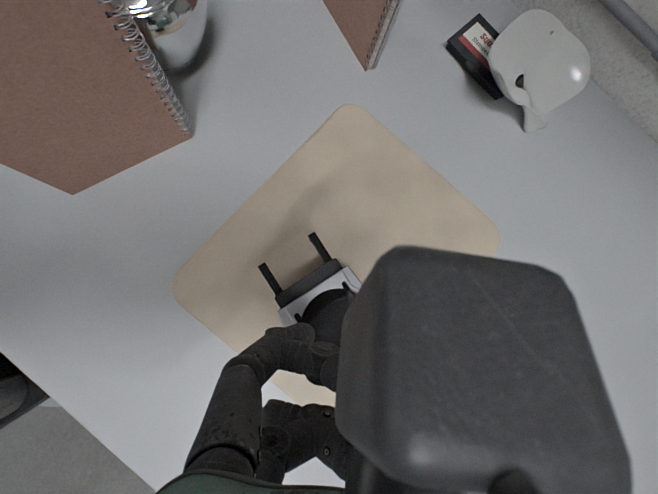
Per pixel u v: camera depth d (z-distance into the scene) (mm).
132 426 266
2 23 148
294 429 129
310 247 318
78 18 165
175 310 287
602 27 391
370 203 338
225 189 314
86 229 285
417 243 340
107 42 185
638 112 431
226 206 312
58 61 178
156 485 262
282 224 316
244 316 295
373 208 337
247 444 76
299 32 360
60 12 158
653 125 430
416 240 340
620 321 374
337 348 141
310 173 331
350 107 353
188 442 272
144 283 286
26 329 264
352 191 336
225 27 344
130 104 234
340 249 323
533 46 375
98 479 952
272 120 336
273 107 338
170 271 292
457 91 387
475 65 379
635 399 360
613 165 413
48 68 178
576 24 407
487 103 392
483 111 389
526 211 376
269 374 123
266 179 324
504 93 344
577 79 392
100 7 166
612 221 397
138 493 965
